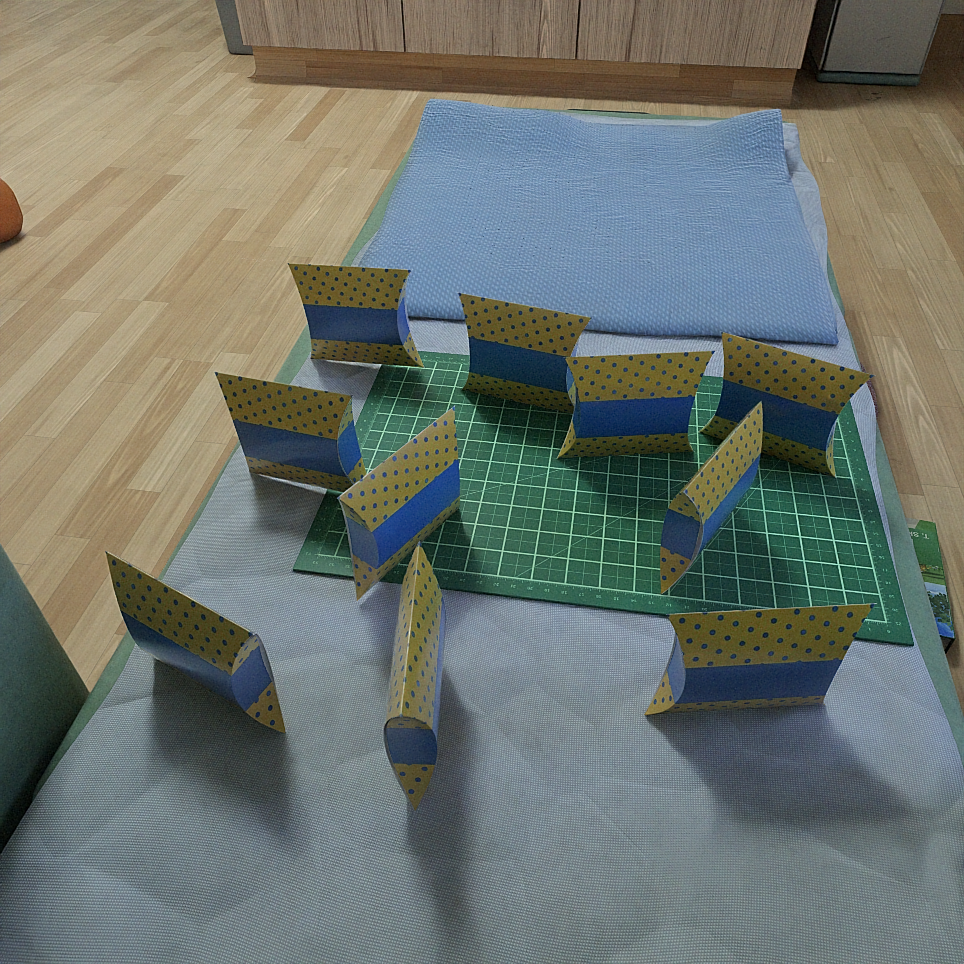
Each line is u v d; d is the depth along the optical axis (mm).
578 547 641
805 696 509
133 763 513
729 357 671
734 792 497
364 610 601
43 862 471
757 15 1989
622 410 667
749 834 478
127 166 1892
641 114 1339
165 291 1483
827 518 662
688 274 925
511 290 907
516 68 2213
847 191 1770
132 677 560
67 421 1212
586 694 549
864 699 544
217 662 478
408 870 465
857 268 1527
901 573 629
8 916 454
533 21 2076
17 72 2392
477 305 715
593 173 1132
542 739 525
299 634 586
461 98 2209
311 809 491
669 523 581
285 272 1530
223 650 470
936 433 1180
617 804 492
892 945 435
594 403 661
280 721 525
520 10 2063
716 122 1218
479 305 715
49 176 1854
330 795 497
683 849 472
